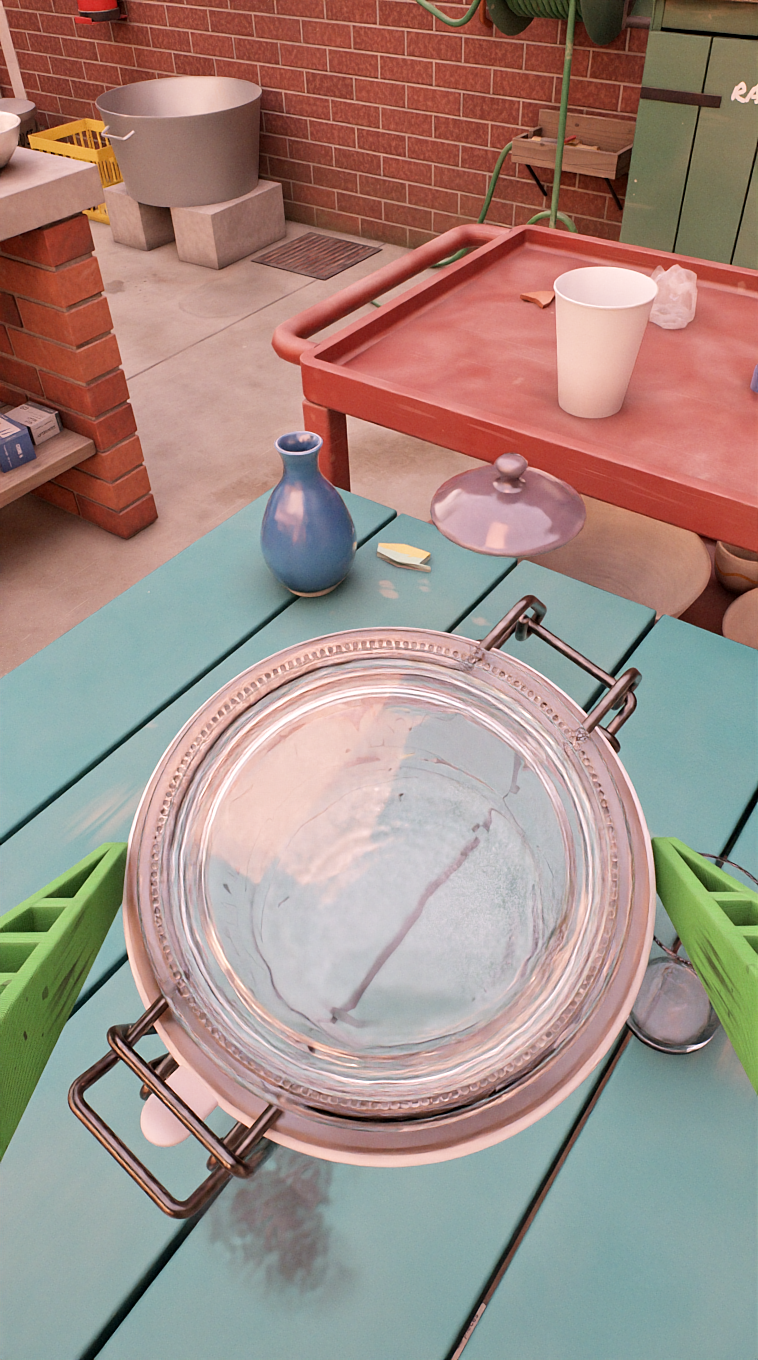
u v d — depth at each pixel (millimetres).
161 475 2318
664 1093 489
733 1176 459
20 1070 111
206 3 3306
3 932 129
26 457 1872
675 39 2004
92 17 3432
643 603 1149
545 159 2740
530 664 728
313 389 912
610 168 2646
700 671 718
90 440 1937
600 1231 444
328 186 3449
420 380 912
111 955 556
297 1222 449
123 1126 484
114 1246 444
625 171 2694
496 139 2970
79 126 3807
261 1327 420
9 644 1872
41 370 1917
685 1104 485
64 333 1787
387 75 3062
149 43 3553
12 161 1695
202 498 2238
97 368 1857
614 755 160
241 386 2651
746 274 1031
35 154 1724
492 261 1117
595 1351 410
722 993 125
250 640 758
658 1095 489
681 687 706
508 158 2983
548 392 888
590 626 759
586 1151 470
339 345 937
